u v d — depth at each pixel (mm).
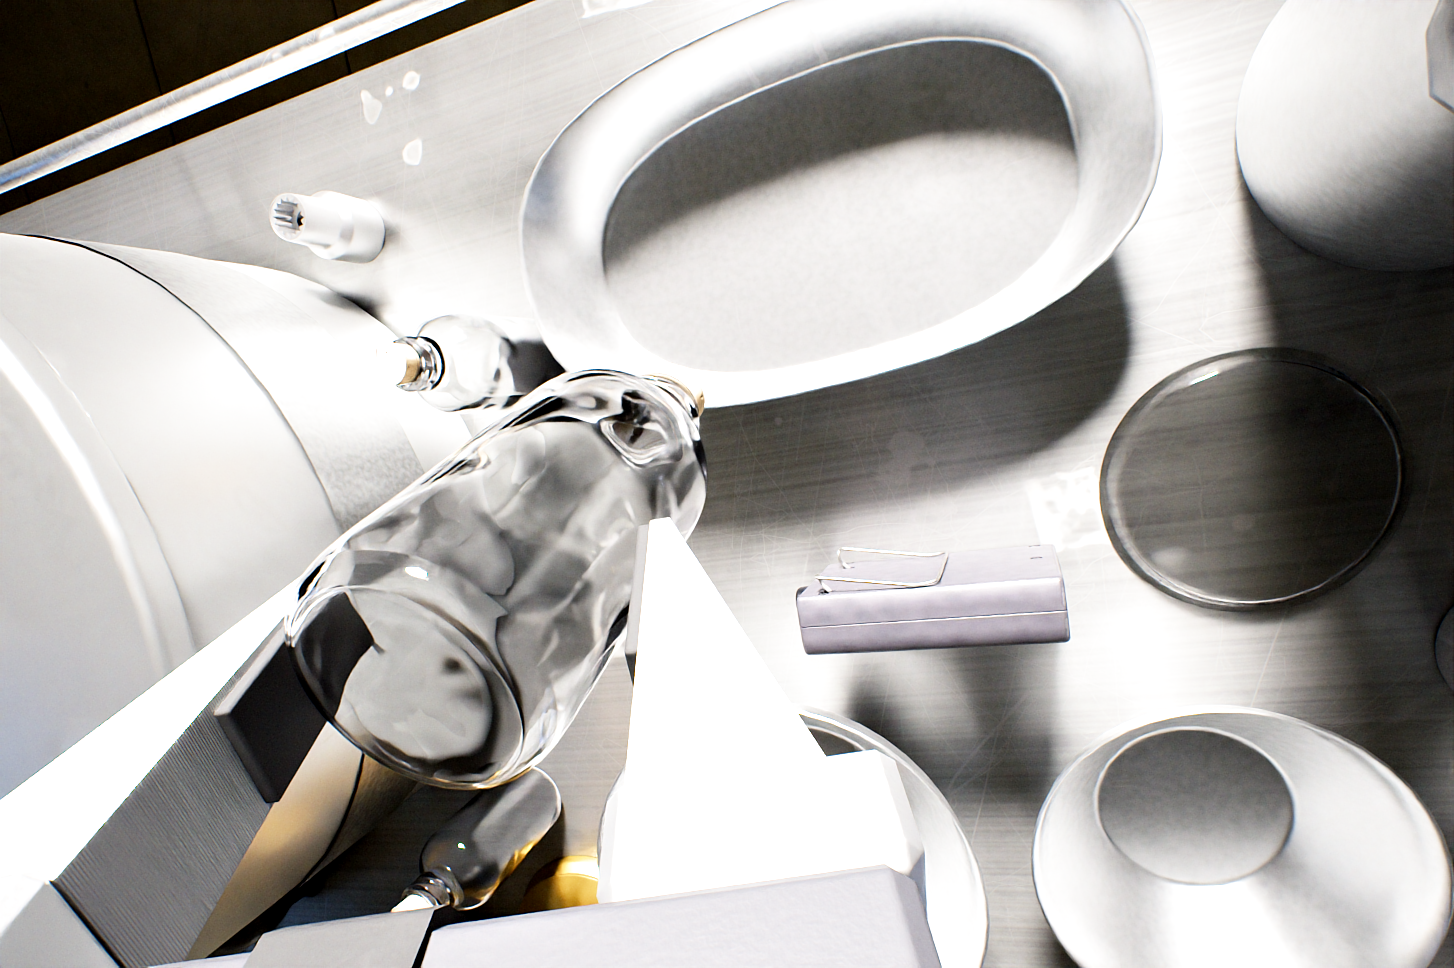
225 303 304
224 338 285
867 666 348
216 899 87
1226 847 315
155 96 1458
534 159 346
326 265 389
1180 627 307
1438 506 274
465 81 348
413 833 448
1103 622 315
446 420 367
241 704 93
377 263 380
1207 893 319
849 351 320
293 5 1337
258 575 253
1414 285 264
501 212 356
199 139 397
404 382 275
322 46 312
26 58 1530
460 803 434
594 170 320
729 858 57
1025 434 309
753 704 76
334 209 352
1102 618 314
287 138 381
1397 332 268
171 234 414
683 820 60
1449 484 272
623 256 340
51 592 220
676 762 70
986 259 298
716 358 337
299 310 337
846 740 355
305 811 284
